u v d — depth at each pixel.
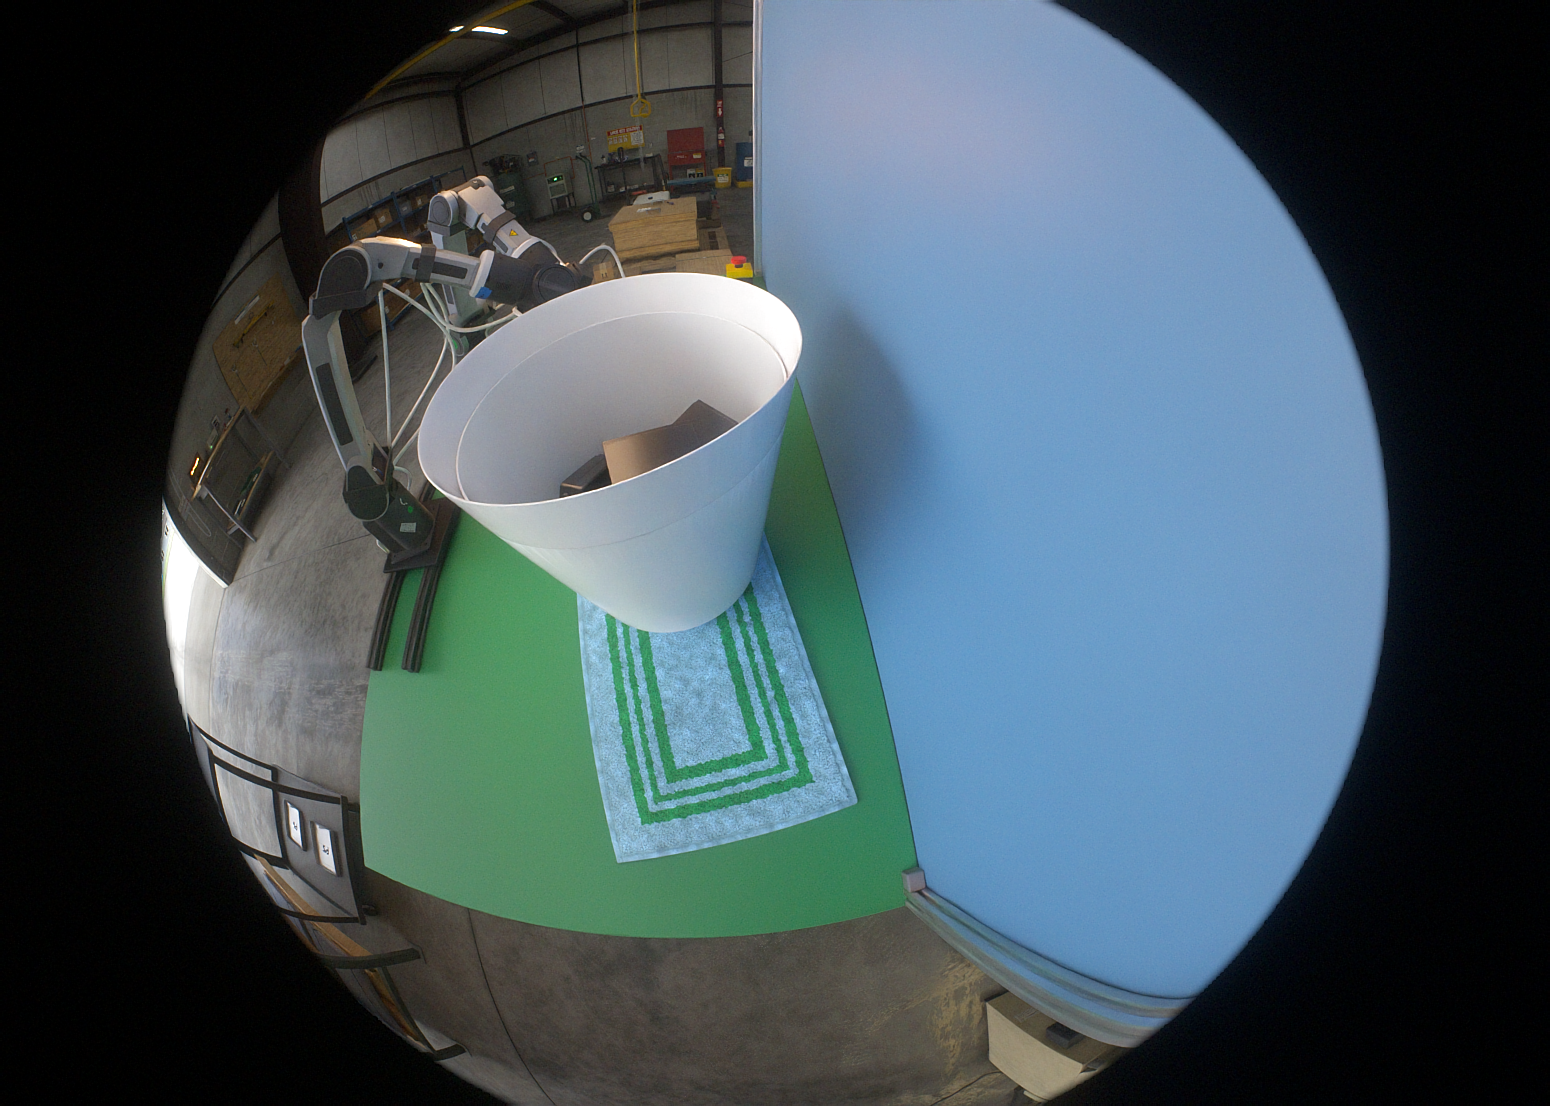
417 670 0.364
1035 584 0.154
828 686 0.389
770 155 0.560
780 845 0.305
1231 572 0.060
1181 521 0.078
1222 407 0.056
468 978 0.510
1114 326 0.087
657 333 0.346
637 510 0.184
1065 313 0.107
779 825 0.312
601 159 5.264
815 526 0.493
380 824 0.252
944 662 0.249
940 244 0.171
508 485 0.302
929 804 0.273
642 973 0.672
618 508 0.176
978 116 0.096
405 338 2.826
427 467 0.177
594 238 3.972
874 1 0.082
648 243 2.765
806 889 0.282
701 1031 0.564
